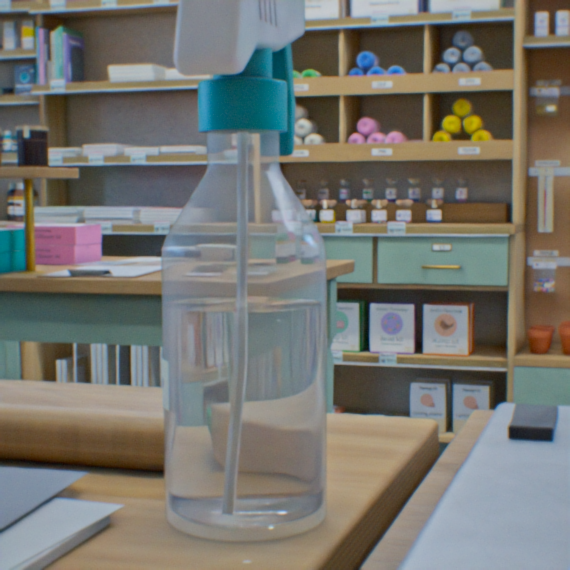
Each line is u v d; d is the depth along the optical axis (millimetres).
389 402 4515
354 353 4163
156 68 4458
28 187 2578
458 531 325
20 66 4729
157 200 4742
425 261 4008
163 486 476
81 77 4654
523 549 308
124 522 425
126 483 482
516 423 448
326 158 4205
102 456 500
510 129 4279
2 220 4974
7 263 2590
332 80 4172
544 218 4170
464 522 334
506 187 4302
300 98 4516
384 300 4485
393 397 4508
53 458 509
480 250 3946
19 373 4553
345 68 4209
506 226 3910
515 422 450
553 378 3908
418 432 580
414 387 4152
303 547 394
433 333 4094
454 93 4330
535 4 4211
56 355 4795
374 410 4537
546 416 457
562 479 383
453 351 4076
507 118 4278
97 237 2983
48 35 4559
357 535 431
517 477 386
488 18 3975
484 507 349
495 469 397
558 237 4260
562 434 453
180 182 4703
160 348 4574
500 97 4279
